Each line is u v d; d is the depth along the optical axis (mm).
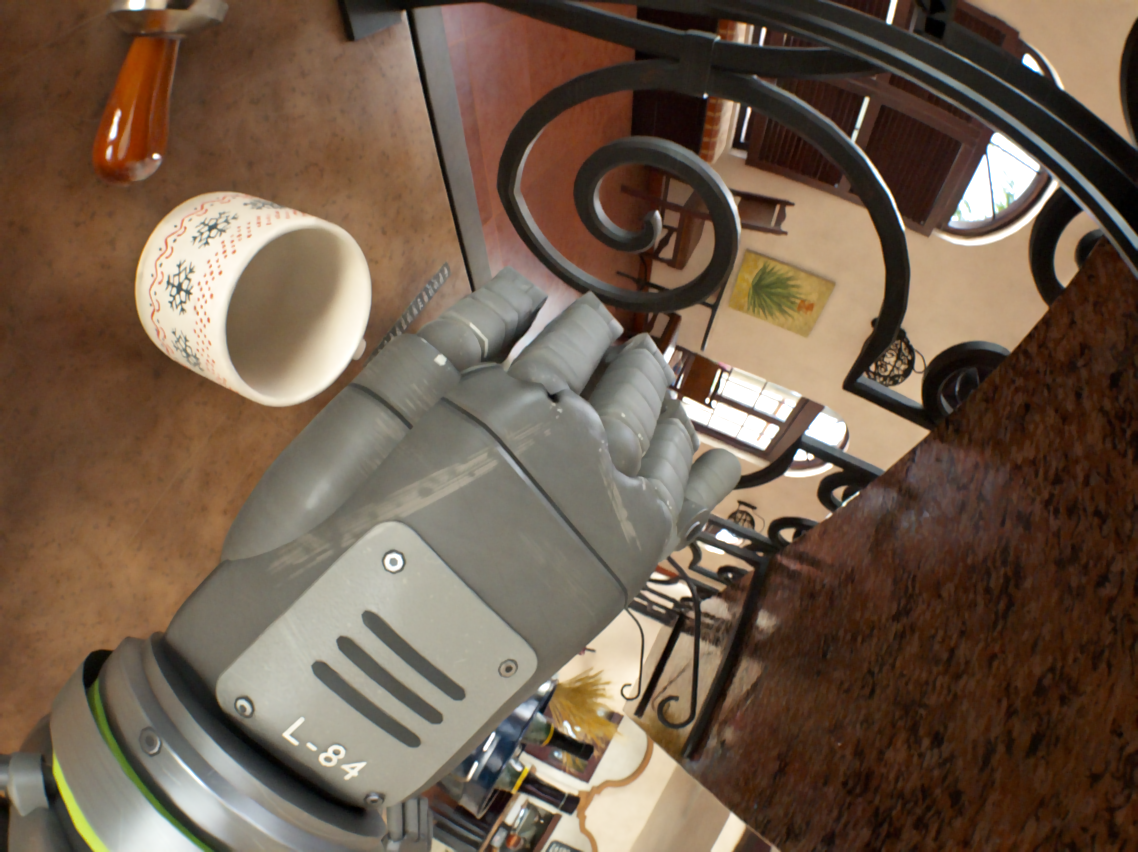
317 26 174
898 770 168
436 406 68
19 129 62
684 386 3726
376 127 259
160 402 198
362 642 54
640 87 240
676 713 735
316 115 213
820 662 339
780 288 3008
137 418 186
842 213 2336
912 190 1934
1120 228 58
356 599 55
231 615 52
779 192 2459
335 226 174
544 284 2065
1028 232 1620
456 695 59
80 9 54
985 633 161
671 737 675
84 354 143
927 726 168
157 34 83
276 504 60
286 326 238
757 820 273
